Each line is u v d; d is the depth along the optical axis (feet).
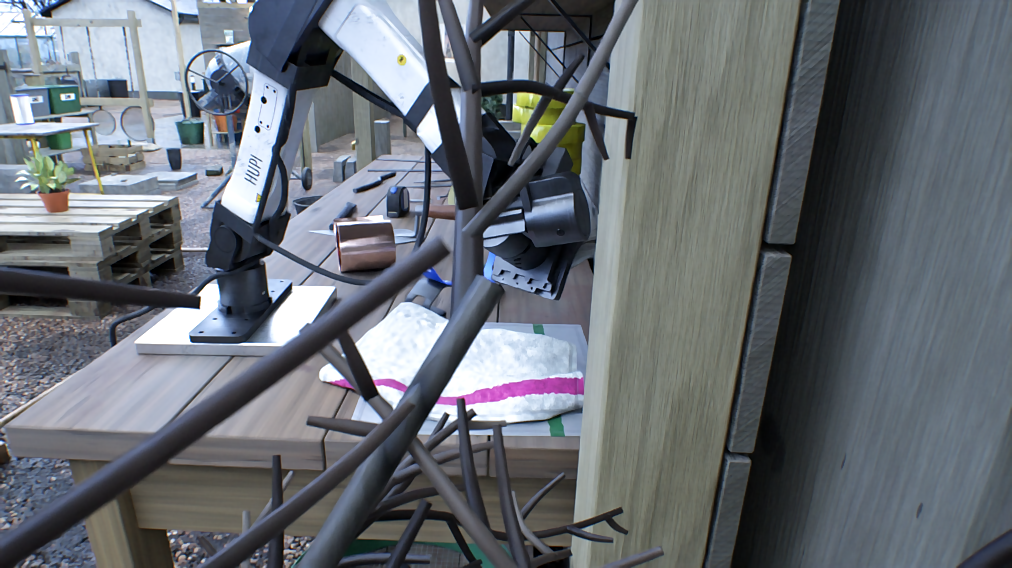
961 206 1.036
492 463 1.914
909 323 1.163
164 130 33.064
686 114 1.130
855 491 1.322
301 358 0.181
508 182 0.463
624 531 0.914
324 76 2.262
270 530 0.295
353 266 3.281
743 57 1.093
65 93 21.112
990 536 0.962
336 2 1.968
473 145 0.504
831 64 1.499
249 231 2.367
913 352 1.150
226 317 2.544
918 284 1.140
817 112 1.122
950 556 1.046
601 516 0.871
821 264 1.505
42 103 20.134
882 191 1.275
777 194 1.179
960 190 1.039
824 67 1.095
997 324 0.959
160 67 54.994
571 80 5.585
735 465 1.390
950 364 1.057
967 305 1.021
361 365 0.391
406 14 43.152
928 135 1.141
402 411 0.381
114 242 10.334
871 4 1.313
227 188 2.393
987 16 0.981
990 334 0.972
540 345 2.231
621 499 1.430
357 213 4.646
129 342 2.499
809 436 1.548
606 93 3.415
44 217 9.958
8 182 15.955
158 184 17.325
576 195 1.968
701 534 1.459
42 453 1.950
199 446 1.923
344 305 0.176
